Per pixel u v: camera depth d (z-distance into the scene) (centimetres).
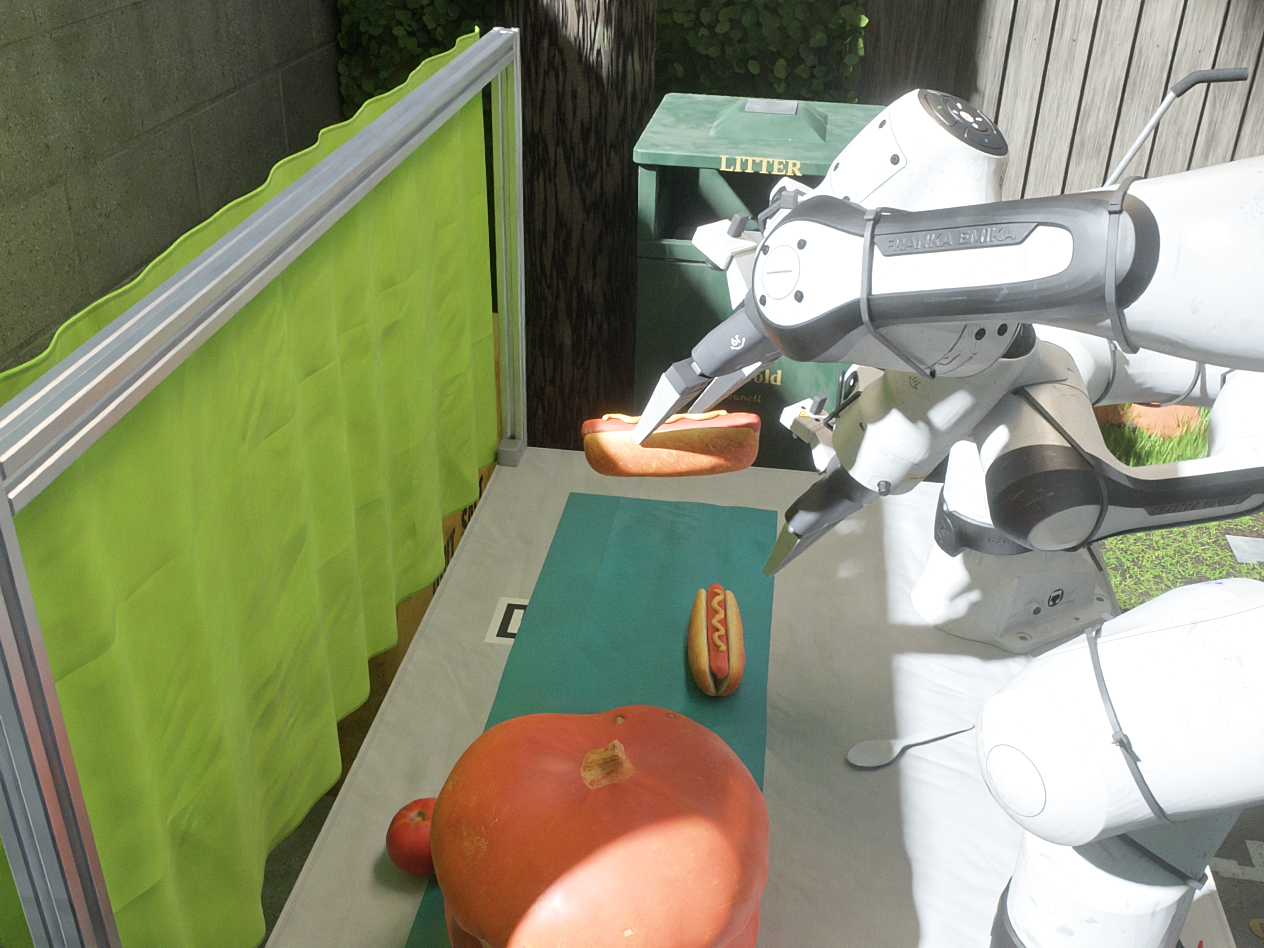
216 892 93.4
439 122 116.9
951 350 77.5
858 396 105.1
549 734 92.5
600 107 269.3
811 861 108.9
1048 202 62.4
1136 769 66.8
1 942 67.1
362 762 118.3
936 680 131.0
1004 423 99.2
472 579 145.1
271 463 97.2
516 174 151.7
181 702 85.1
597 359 296.7
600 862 82.3
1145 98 314.1
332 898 104.1
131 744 76.6
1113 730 67.3
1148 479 96.9
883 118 80.6
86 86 216.2
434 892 104.8
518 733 92.3
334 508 113.6
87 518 69.9
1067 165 325.6
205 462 86.6
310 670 108.2
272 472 97.6
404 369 129.2
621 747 89.4
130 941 81.4
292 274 100.4
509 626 137.3
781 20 298.2
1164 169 321.7
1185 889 78.3
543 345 295.9
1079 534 96.5
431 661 131.7
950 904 105.1
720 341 92.9
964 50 315.1
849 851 110.0
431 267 139.2
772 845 110.4
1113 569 278.3
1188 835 78.3
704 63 305.1
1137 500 96.1
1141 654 69.1
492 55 134.4
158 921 82.7
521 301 160.7
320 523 112.3
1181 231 59.1
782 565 120.7
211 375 86.6
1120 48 309.3
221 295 76.4
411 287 127.4
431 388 142.9
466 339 149.5
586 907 81.0
